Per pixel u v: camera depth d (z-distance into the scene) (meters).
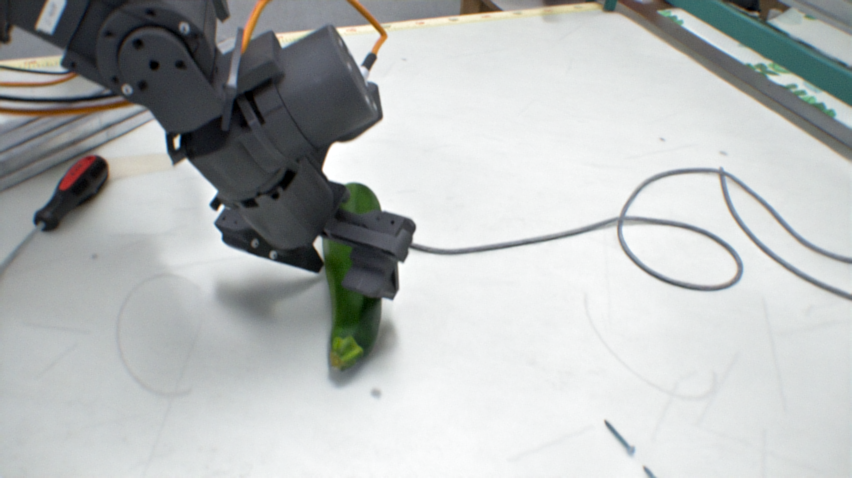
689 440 0.548
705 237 0.744
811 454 0.542
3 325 0.614
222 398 0.562
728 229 0.756
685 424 0.559
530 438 0.544
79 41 0.436
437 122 0.908
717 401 0.578
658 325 0.642
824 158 0.874
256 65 0.462
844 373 0.606
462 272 0.688
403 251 0.535
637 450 0.539
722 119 0.940
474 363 0.600
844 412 0.574
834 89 0.854
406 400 0.567
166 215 0.740
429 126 0.899
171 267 0.679
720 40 1.138
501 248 0.718
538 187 0.804
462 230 0.738
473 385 0.582
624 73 1.036
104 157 0.819
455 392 0.575
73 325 0.617
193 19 0.435
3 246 0.693
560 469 0.524
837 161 0.869
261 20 1.990
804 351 0.624
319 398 0.566
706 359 0.613
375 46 0.602
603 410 0.567
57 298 0.641
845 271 0.710
